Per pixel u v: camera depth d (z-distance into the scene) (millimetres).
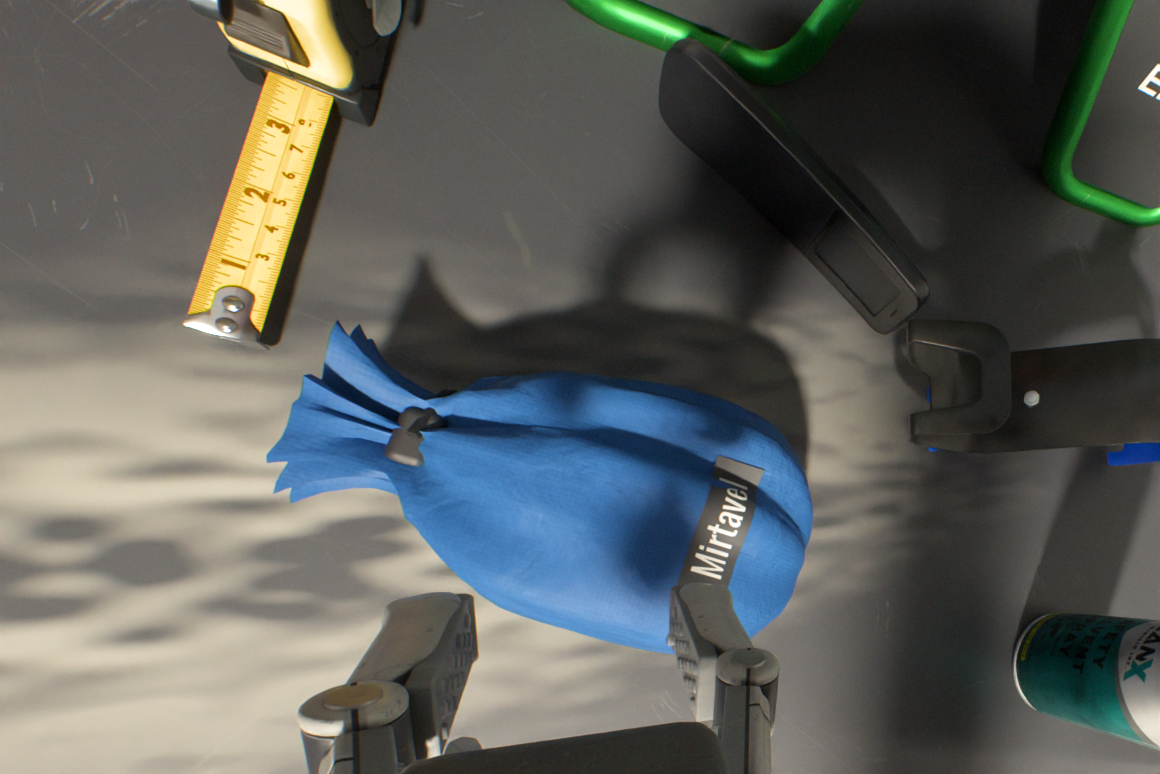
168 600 196
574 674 251
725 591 148
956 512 344
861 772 313
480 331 238
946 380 295
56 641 185
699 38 270
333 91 205
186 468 198
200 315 191
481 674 236
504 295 242
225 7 165
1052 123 344
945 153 344
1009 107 367
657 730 52
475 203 237
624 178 263
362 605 219
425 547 228
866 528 316
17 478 181
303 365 213
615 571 200
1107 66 309
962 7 352
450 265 233
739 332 286
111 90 192
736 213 287
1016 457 365
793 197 269
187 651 198
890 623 322
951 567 341
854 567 313
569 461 197
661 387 230
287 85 206
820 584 304
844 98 315
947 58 346
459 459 192
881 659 319
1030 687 344
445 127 233
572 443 199
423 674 101
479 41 239
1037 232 376
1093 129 344
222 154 204
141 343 194
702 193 279
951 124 347
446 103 233
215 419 202
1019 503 365
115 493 191
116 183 192
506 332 242
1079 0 397
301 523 212
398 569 224
